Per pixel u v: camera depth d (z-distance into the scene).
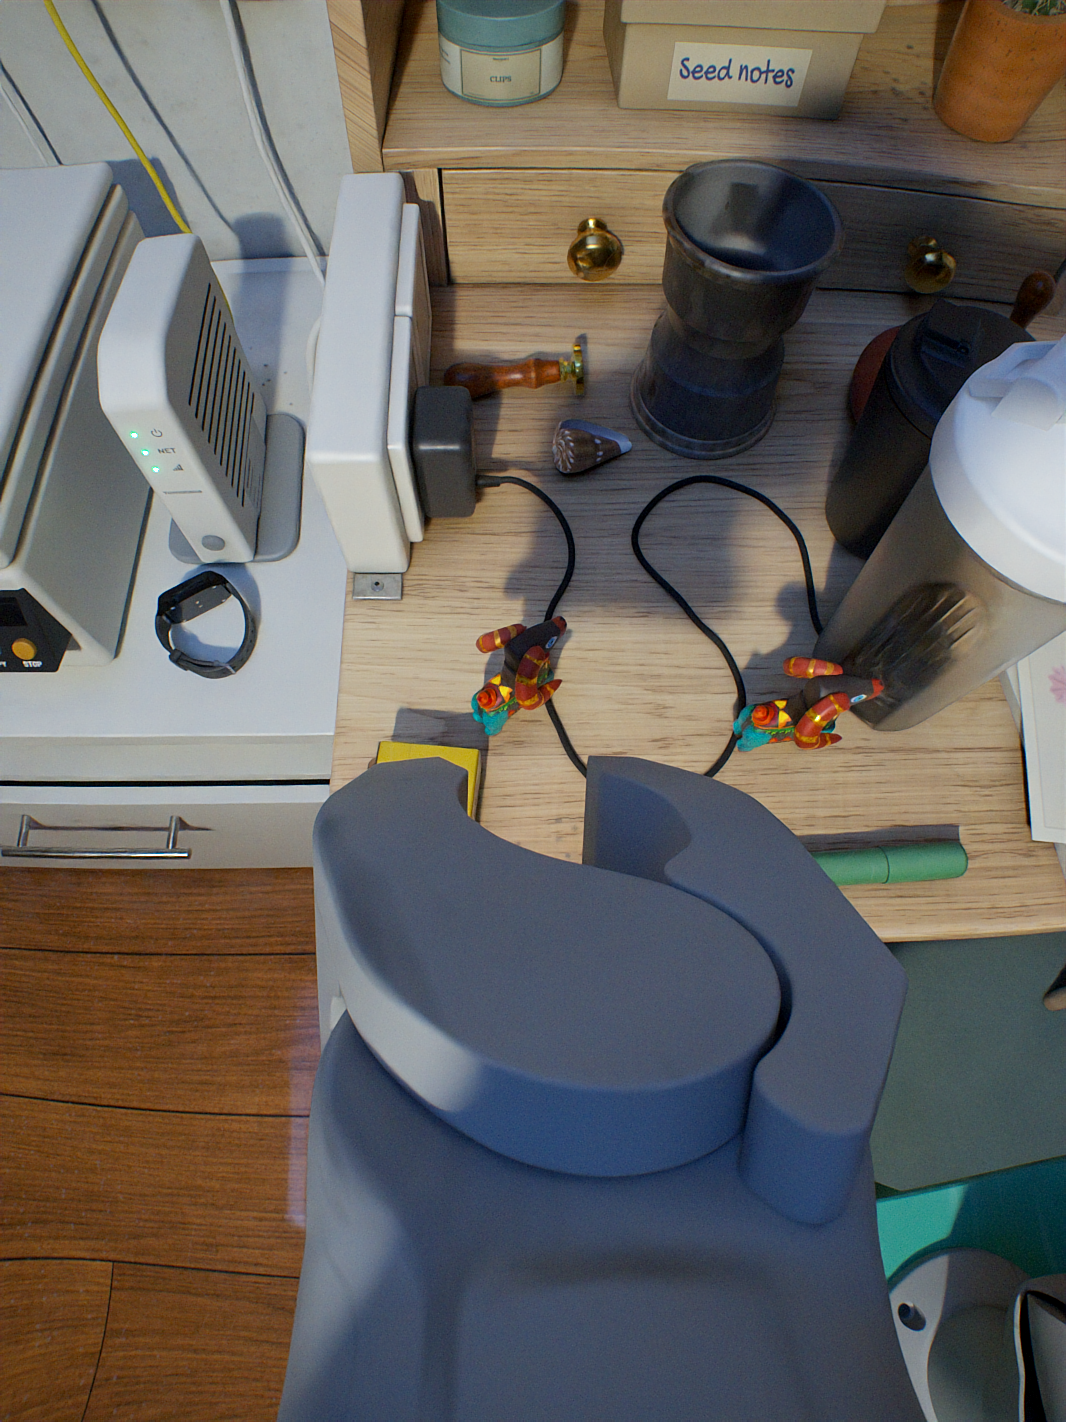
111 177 0.553
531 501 0.493
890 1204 0.391
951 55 0.461
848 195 0.489
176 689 0.605
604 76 0.494
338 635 0.624
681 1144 0.078
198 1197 0.991
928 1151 1.021
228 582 0.602
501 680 0.395
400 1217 0.074
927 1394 0.342
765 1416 0.054
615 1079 0.076
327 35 0.573
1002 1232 0.384
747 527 0.489
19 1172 0.988
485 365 0.506
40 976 1.087
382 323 0.405
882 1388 0.062
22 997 1.075
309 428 0.381
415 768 0.170
